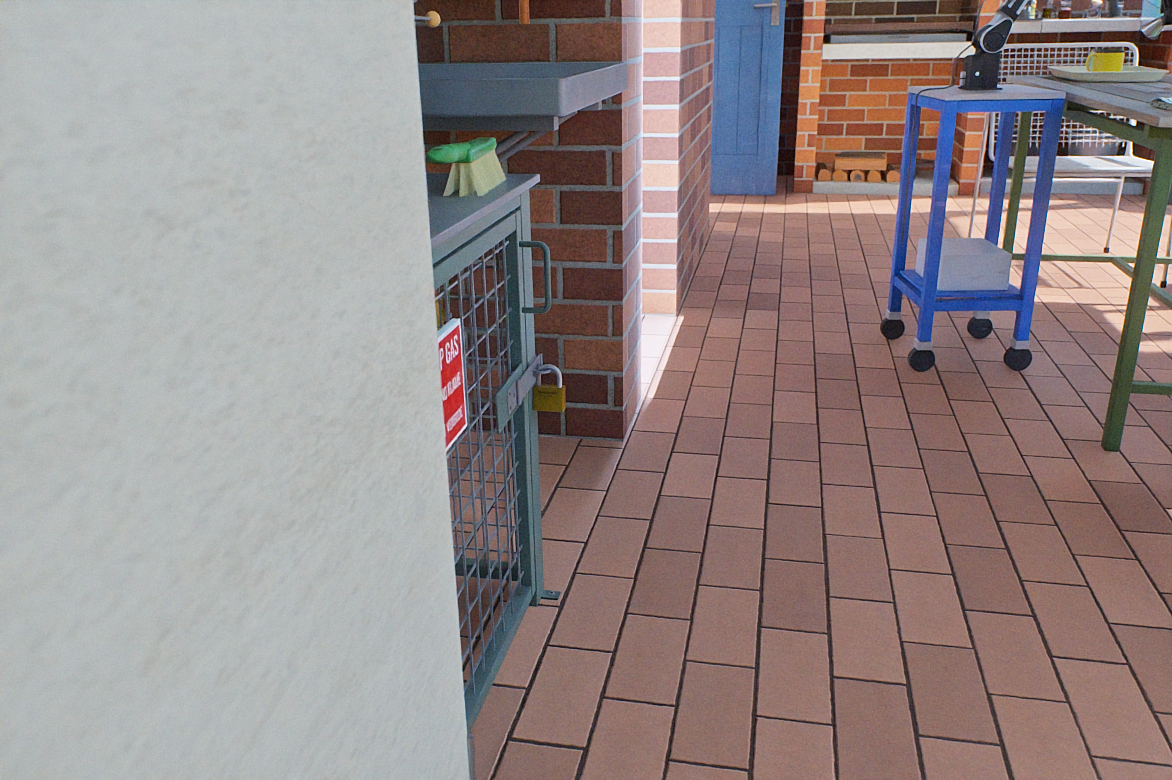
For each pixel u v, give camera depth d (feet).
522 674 4.877
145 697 1.509
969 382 8.637
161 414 1.511
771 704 4.627
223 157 1.640
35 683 1.277
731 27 17.027
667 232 10.445
